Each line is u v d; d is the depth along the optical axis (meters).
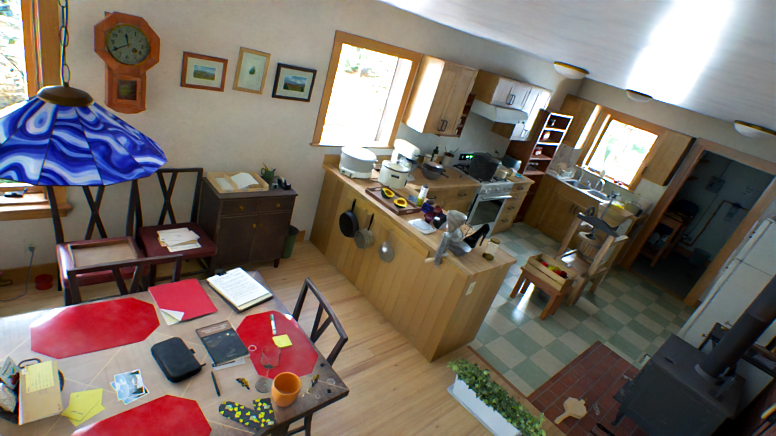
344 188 3.953
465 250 3.249
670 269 7.087
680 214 7.128
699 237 7.835
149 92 2.794
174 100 2.920
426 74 4.185
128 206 2.892
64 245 2.666
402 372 3.173
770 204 5.223
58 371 1.544
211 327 2.016
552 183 6.604
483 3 1.263
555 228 6.644
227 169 3.450
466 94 4.465
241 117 3.301
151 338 1.878
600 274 5.118
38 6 2.231
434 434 2.763
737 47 0.701
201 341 1.945
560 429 3.128
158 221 3.291
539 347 3.978
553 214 6.646
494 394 2.900
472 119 5.303
